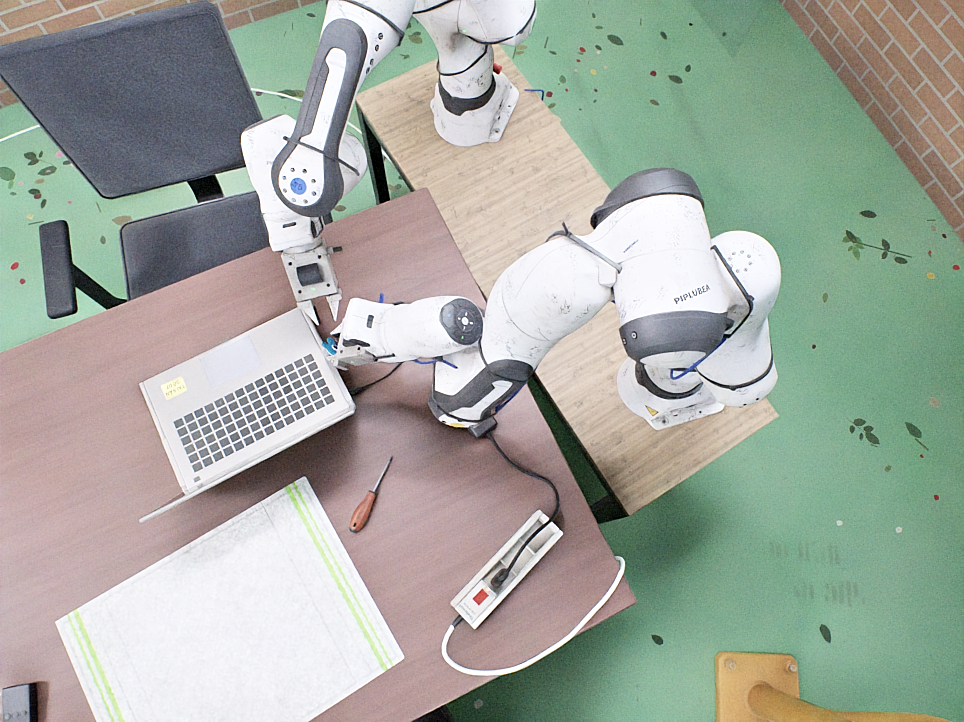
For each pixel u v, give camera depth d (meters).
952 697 1.729
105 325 1.174
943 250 2.182
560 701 1.687
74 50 1.120
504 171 1.417
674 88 2.342
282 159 0.829
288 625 1.028
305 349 1.161
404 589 1.057
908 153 2.253
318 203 0.849
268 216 0.959
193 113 1.334
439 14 1.118
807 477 1.908
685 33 2.429
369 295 1.218
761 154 2.268
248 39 2.323
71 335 1.165
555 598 1.063
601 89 2.323
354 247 1.248
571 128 2.262
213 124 1.373
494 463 1.129
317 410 1.127
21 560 1.039
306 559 1.062
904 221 2.211
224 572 1.049
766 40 2.440
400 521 1.091
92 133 1.282
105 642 1.006
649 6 2.464
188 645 1.011
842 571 1.826
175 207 2.092
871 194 2.239
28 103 1.182
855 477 1.915
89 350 1.158
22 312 1.954
